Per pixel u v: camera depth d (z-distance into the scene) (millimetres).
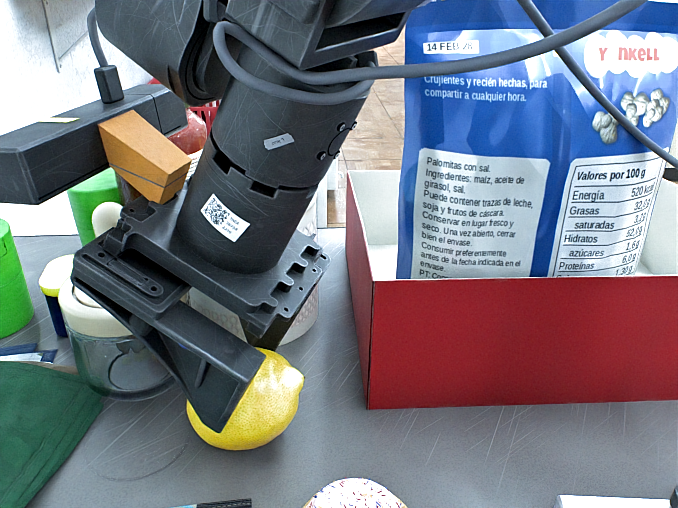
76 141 263
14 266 453
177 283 283
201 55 244
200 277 269
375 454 361
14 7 1058
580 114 317
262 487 338
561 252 349
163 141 294
